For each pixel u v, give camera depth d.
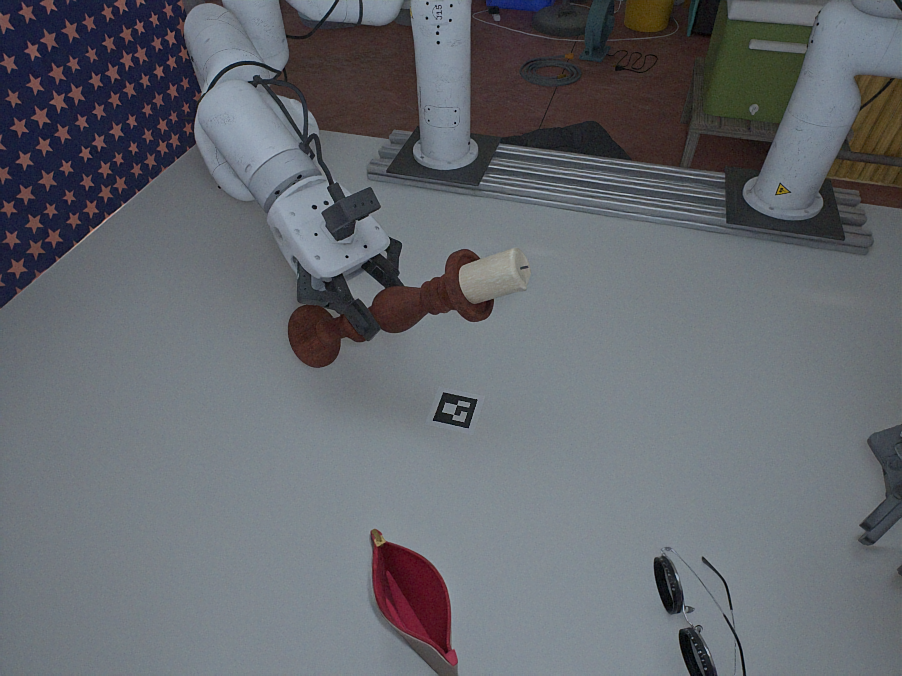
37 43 0.880
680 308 0.883
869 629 0.572
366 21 0.945
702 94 2.354
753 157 2.552
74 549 0.641
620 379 0.791
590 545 0.634
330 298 0.606
